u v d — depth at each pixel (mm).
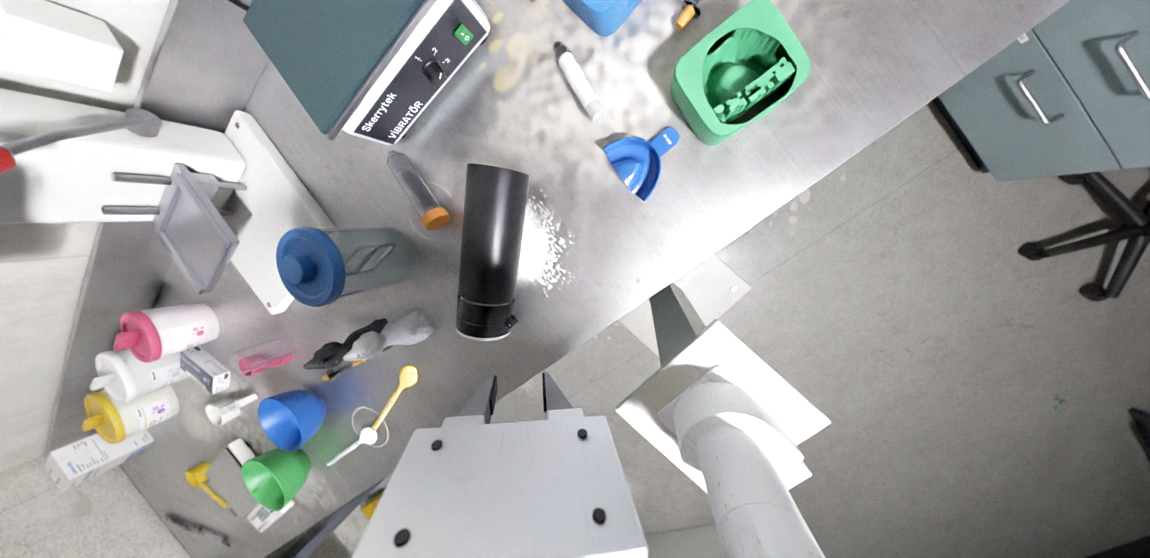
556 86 320
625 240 337
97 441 651
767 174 291
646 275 339
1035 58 591
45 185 279
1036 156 699
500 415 1551
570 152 331
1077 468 988
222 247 346
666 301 884
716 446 326
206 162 375
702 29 278
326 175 417
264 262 453
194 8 312
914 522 1168
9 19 216
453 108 352
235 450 584
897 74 250
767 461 299
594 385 1384
